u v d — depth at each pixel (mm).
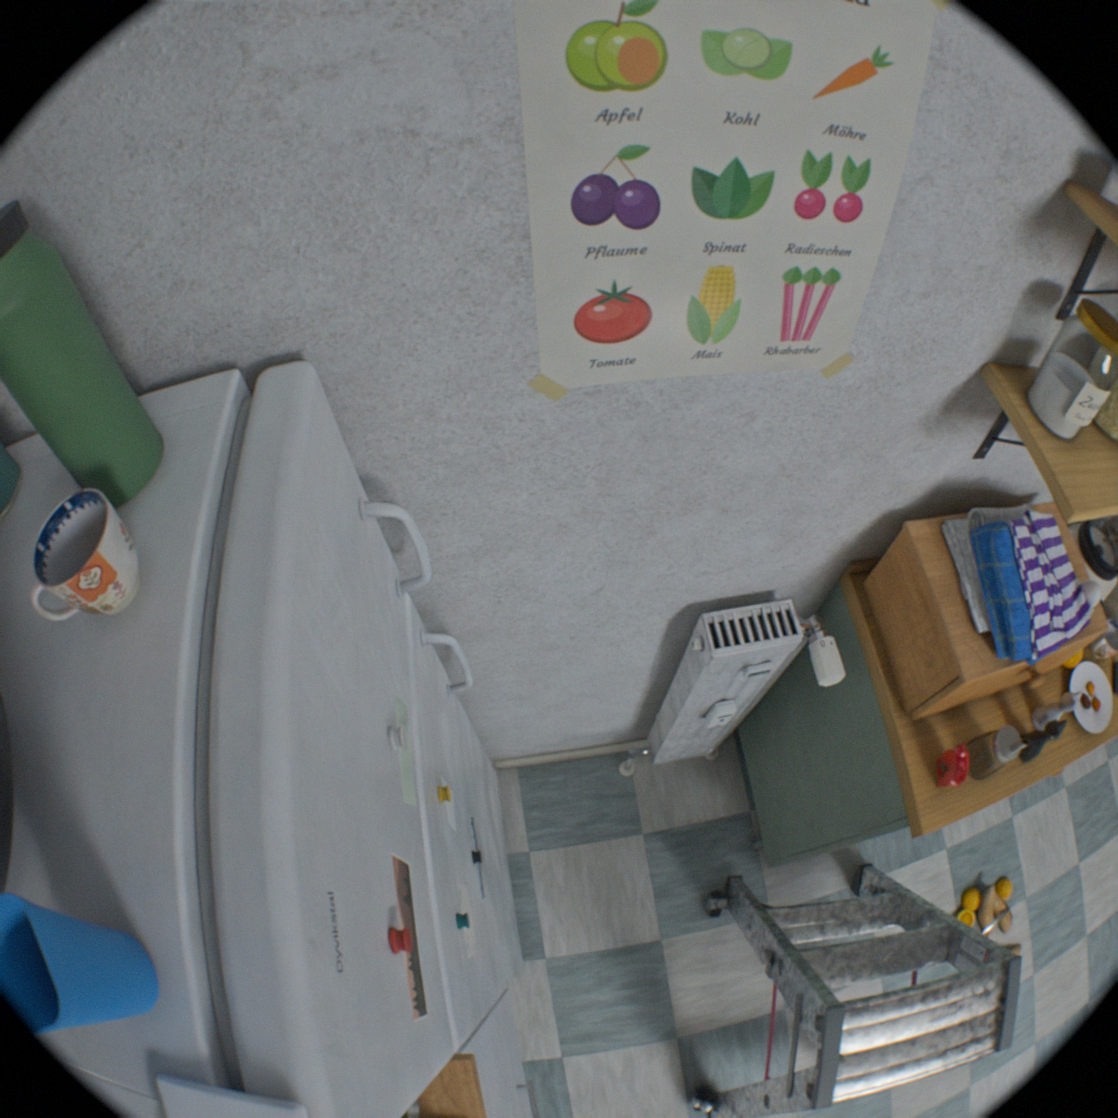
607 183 383
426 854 613
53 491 386
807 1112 1132
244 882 262
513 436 607
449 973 562
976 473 772
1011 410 541
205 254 367
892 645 868
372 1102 256
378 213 378
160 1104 182
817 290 483
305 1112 193
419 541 612
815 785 1149
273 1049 216
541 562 817
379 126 318
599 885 1541
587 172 374
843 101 317
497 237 414
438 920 582
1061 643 647
